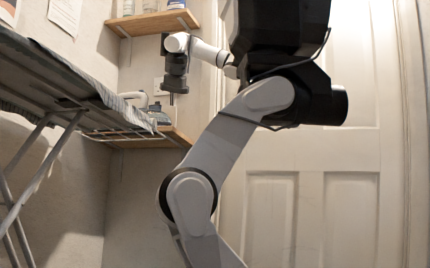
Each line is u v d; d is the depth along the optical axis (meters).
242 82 1.278
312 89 1.193
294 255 1.857
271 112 1.184
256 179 1.992
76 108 1.554
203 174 1.190
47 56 1.163
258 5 1.188
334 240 1.778
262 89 1.181
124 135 1.863
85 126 1.764
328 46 1.892
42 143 1.843
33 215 1.806
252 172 2.005
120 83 2.315
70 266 2.016
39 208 1.835
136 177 2.197
